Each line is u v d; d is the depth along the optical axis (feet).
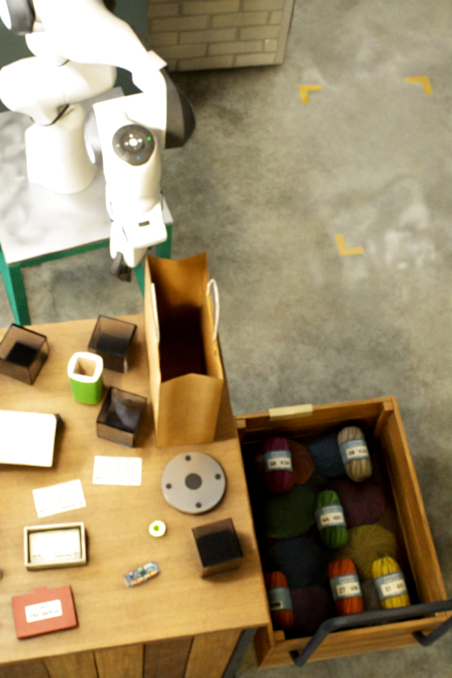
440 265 11.052
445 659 9.148
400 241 11.155
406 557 8.856
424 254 11.101
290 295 10.743
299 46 12.331
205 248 10.929
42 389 6.859
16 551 6.352
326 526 8.390
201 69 12.045
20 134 8.541
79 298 10.540
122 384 6.919
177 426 6.533
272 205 11.246
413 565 8.681
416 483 8.450
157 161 5.381
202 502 6.522
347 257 11.010
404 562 8.930
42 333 7.049
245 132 11.678
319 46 12.355
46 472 6.598
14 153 8.449
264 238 11.042
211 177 11.357
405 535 8.815
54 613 6.145
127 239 5.643
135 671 7.473
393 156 11.678
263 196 11.292
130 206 5.585
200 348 7.022
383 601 8.217
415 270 10.999
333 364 10.411
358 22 12.581
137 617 6.223
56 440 6.702
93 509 6.510
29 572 6.299
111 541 6.424
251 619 6.268
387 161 11.639
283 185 11.380
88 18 5.800
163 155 11.445
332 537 8.358
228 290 10.714
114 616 6.216
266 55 11.999
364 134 11.792
